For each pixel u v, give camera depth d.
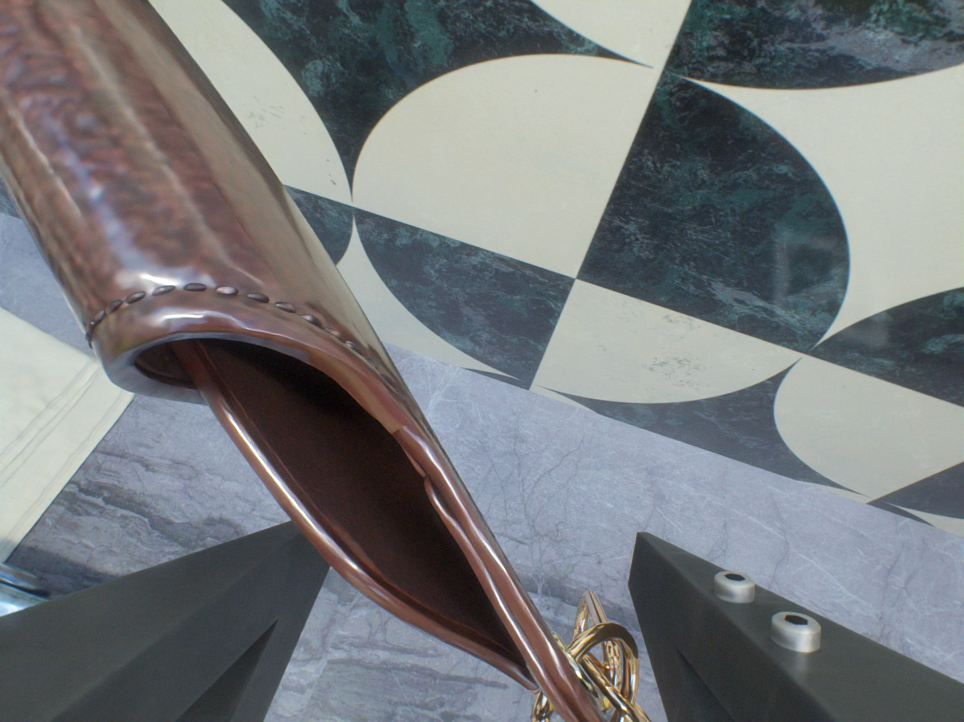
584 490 0.394
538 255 0.304
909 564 0.394
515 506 0.385
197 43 0.257
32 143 0.060
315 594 0.091
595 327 0.339
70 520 0.352
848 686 0.051
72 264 0.059
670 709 0.077
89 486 0.362
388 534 0.102
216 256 0.059
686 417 0.389
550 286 0.322
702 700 0.071
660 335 0.327
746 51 0.192
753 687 0.058
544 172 0.259
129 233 0.057
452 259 0.328
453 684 0.334
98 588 0.060
